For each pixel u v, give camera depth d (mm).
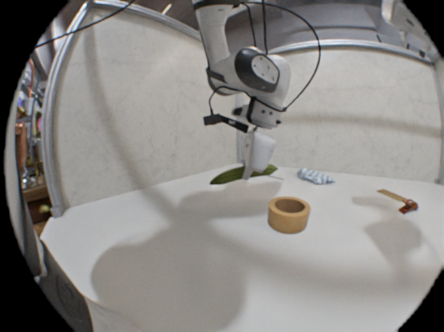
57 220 128
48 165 132
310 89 735
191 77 667
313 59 659
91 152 310
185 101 666
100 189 346
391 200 257
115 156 401
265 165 243
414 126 292
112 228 216
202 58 701
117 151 407
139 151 494
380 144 507
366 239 162
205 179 677
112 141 384
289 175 717
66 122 197
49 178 137
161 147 587
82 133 267
